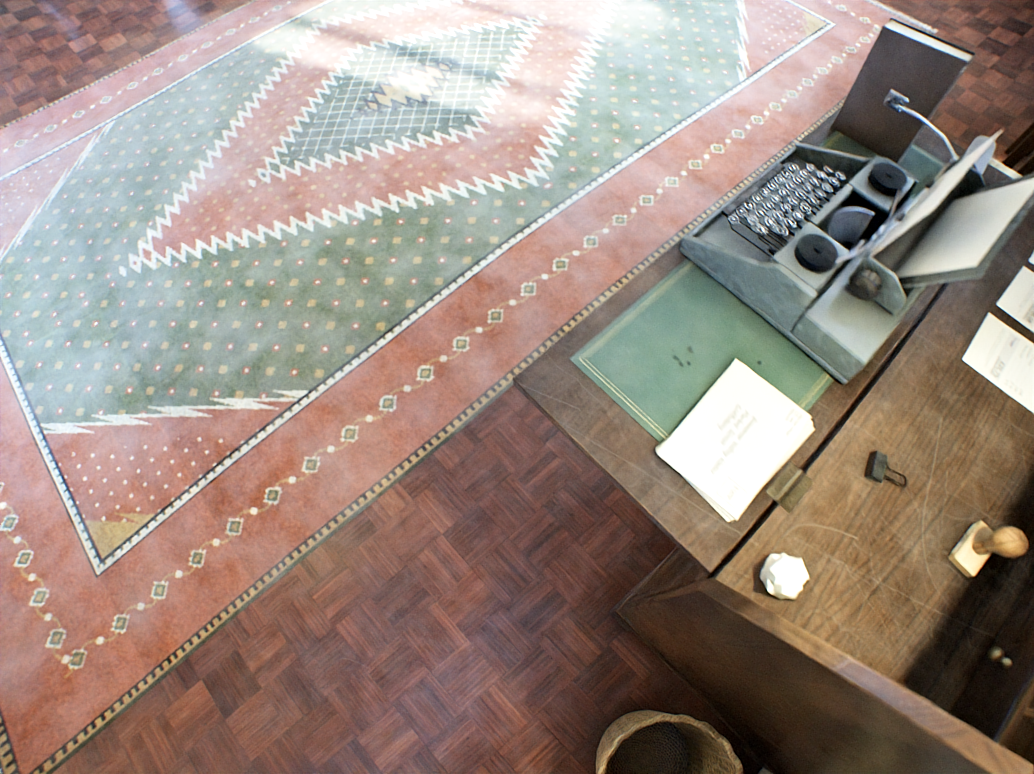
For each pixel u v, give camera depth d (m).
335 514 1.350
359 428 1.448
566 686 1.177
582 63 2.095
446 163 1.856
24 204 1.867
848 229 0.687
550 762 1.107
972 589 0.544
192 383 1.515
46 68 2.256
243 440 1.437
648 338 0.690
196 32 2.326
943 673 0.509
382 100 2.022
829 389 0.653
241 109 2.045
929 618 0.533
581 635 1.226
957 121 1.970
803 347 0.662
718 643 0.651
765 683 0.603
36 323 1.624
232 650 1.209
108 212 1.829
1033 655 0.464
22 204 1.867
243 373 1.525
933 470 0.604
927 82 0.704
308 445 1.429
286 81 2.111
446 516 1.351
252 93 2.088
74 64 2.264
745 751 1.100
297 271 1.675
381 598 1.267
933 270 0.567
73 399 1.499
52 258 1.744
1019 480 0.594
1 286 1.696
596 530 1.330
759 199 0.727
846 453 0.617
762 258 0.717
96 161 1.956
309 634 1.229
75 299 1.662
